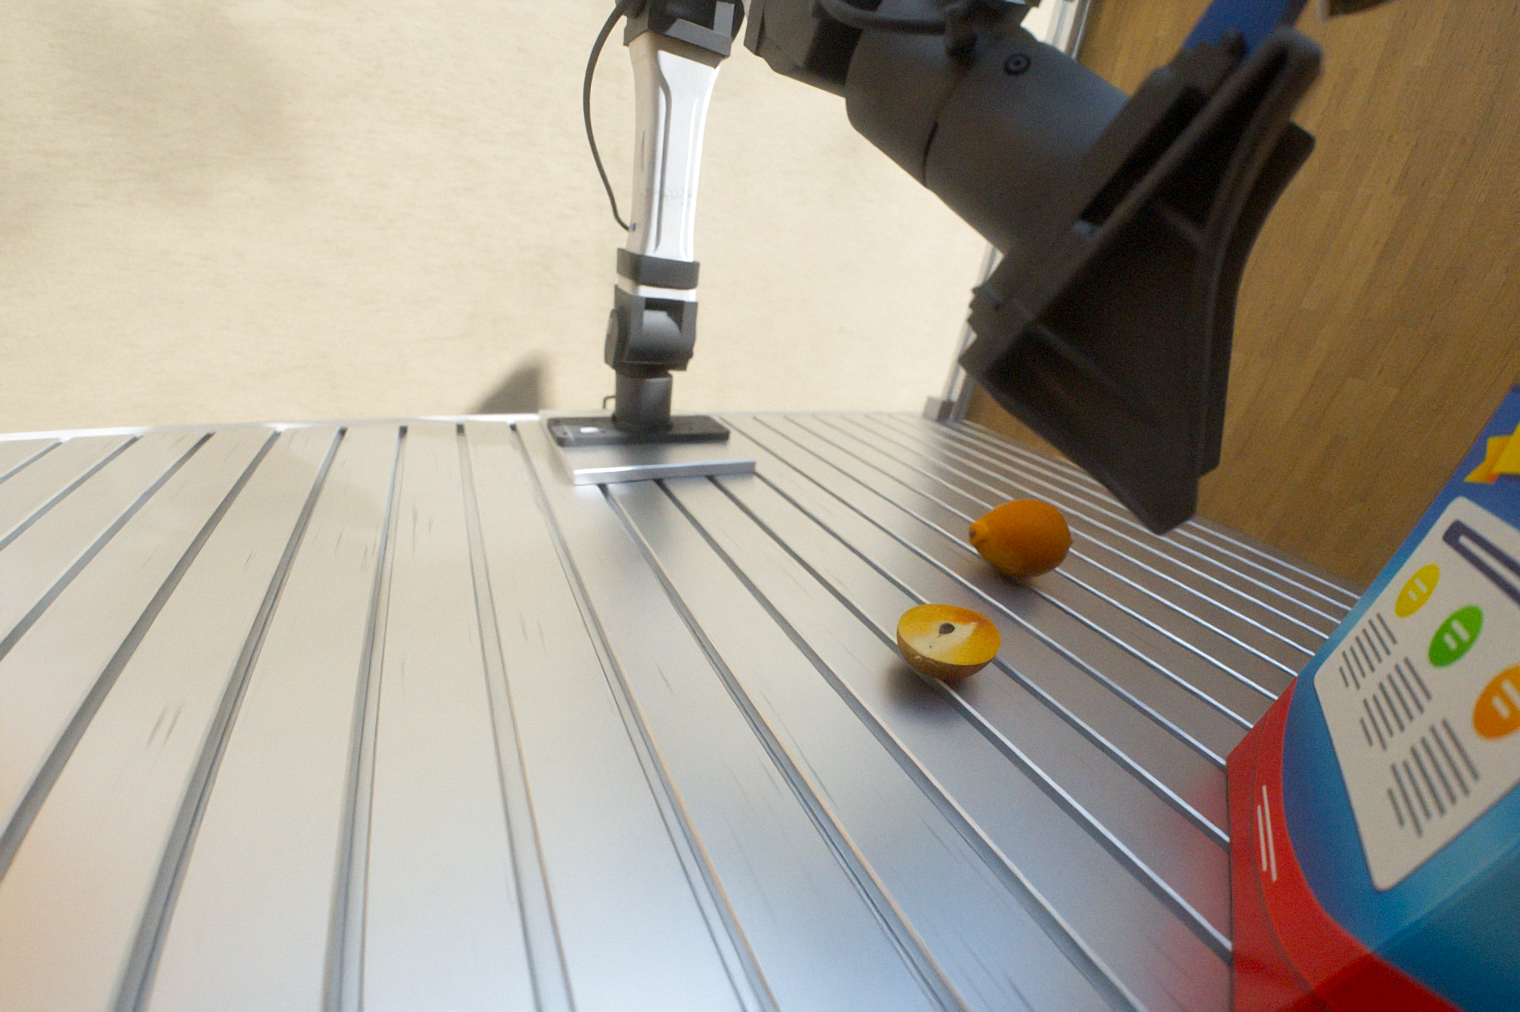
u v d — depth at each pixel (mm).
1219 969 166
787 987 153
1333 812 159
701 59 371
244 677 239
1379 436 479
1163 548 516
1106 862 201
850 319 1224
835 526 455
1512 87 350
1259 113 96
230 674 226
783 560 389
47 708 192
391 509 401
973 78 158
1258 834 195
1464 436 423
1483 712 118
